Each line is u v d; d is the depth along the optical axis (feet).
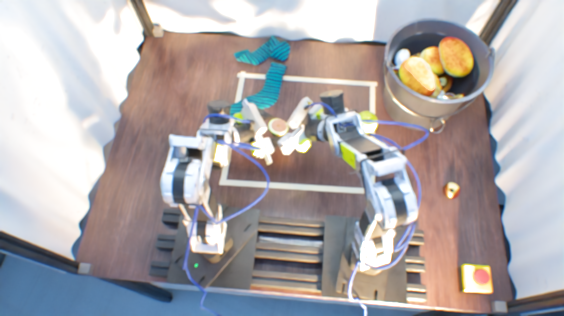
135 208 3.944
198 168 2.497
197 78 4.626
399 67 4.142
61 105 3.452
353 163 2.706
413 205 2.389
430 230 3.849
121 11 4.355
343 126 3.205
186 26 4.842
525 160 3.568
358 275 3.486
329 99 3.200
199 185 2.494
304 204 3.963
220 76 4.639
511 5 4.004
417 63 3.662
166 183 2.440
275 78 4.558
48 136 3.267
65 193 3.545
